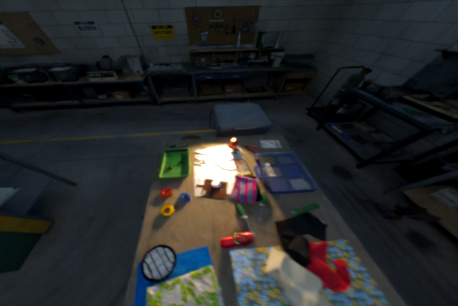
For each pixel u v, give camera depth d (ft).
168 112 9.831
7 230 3.607
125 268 3.832
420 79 5.570
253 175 3.106
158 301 1.792
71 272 3.791
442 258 3.876
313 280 1.905
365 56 7.354
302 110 9.733
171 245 2.260
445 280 3.563
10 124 9.058
